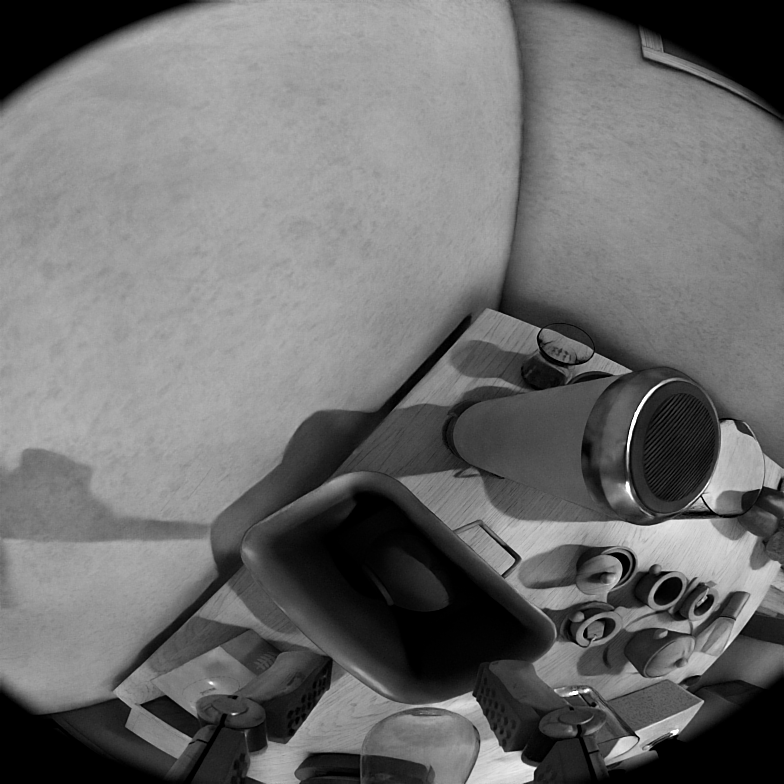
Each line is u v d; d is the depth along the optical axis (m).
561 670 0.182
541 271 0.421
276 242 0.133
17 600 0.066
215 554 0.278
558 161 0.225
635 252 0.282
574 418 0.114
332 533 0.297
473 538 0.288
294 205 0.123
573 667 0.180
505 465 0.178
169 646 0.242
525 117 0.183
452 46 0.064
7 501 0.072
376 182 0.147
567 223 0.309
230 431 0.196
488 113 0.150
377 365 0.312
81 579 0.124
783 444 0.281
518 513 0.292
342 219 0.153
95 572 0.136
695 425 0.088
